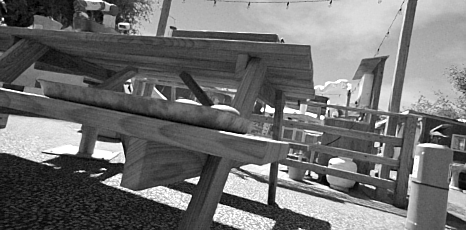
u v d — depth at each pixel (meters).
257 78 0.871
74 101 0.521
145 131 0.430
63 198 1.153
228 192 1.840
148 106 0.449
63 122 4.803
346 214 1.846
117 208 1.151
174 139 0.409
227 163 0.718
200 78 1.492
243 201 1.674
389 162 2.641
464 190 7.726
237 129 0.541
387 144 2.757
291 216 1.539
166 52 1.048
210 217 0.660
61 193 1.209
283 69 0.970
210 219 0.662
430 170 1.744
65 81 7.237
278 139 1.511
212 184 0.637
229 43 0.868
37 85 5.859
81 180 1.463
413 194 1.807
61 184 1.334
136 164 0.431
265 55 0.845
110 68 1.763
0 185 1.184
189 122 0.424
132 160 0.435
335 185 2.915
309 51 0.776
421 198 1.752
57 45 1.330
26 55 1.318
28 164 1.596
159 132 0.420
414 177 1.827
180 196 1.518
